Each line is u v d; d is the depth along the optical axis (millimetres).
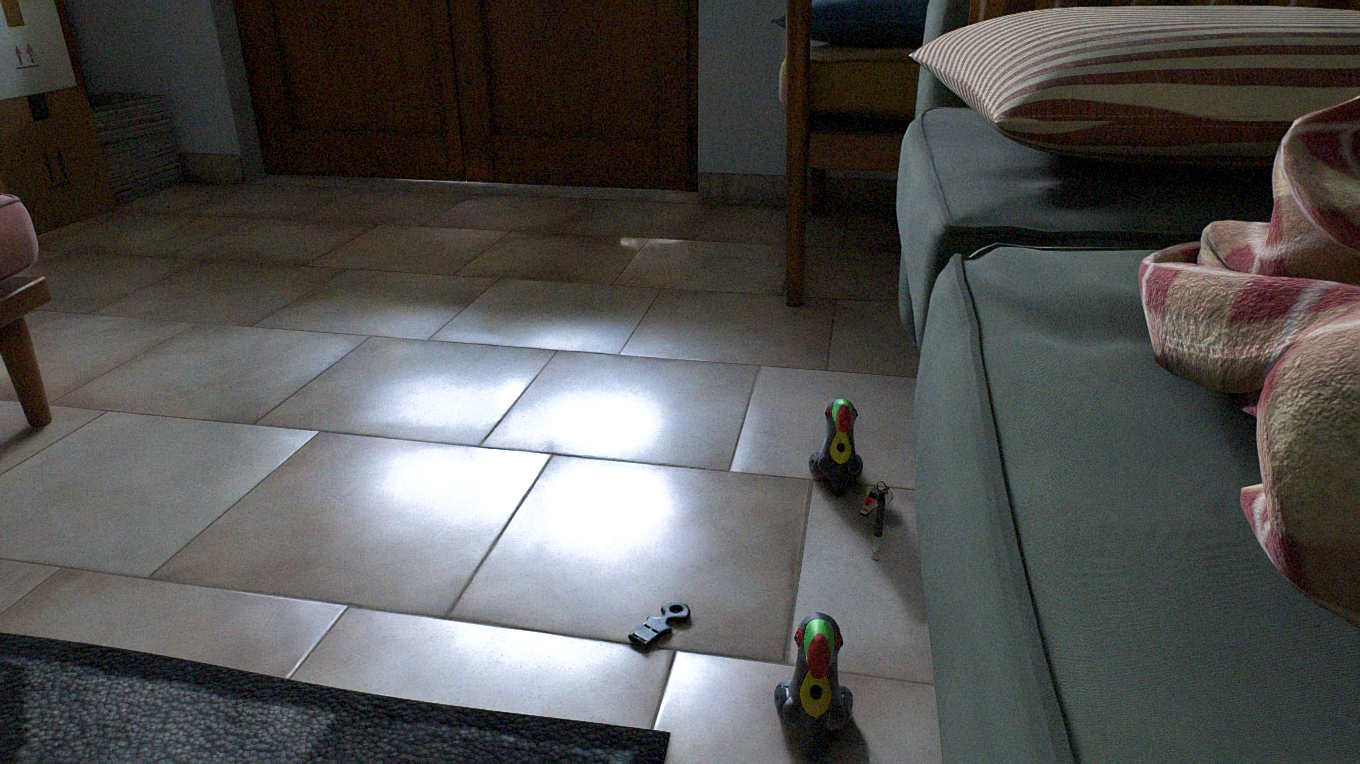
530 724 764
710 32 2205
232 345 1528
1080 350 377
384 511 1069
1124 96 553
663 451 1195
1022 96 563
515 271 1876
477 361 1463
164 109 2511
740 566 970
